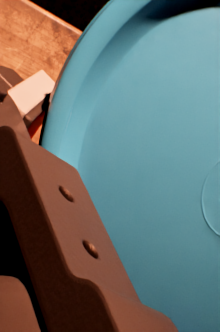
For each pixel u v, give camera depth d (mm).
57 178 76
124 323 55
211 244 121
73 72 111
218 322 126
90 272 64
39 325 62
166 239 120
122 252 121
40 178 72
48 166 77
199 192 118
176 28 114
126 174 118
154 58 115
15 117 97
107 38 110
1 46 540
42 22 545
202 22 115
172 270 122
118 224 120
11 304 60
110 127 116
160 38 115
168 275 122
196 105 116
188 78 115
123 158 117
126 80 115
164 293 124
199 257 122
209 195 119
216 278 123
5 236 81
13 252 83
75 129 116
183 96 115
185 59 115
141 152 117
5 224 80
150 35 115
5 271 84
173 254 121
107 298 56
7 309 59
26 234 68
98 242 72
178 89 115
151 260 122
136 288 123
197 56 115
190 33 115
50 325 60
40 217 67
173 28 114
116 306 56
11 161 75
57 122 112
